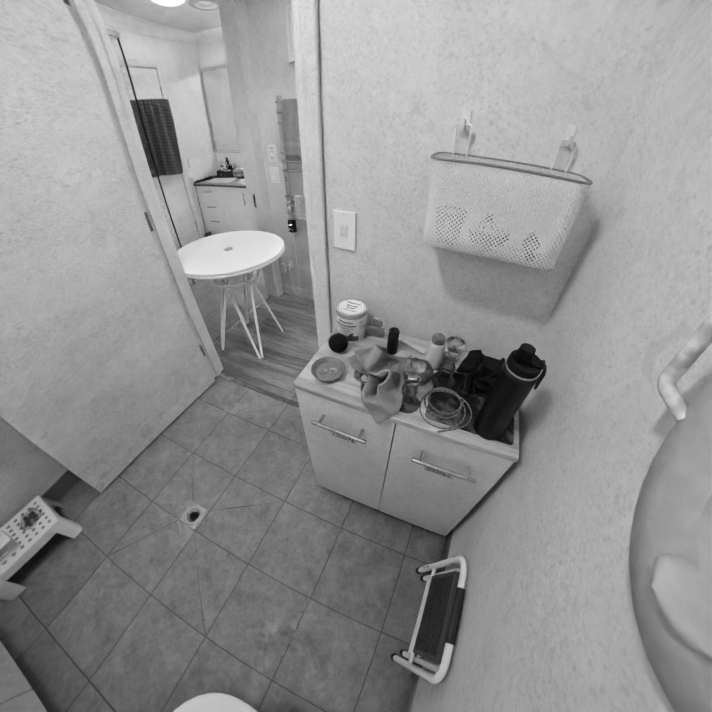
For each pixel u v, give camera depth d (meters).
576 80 0.429
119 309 1.125
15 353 0.795
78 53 0.692
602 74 0.406
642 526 0.209
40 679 0.739
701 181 0.263
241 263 1.516
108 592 0.928
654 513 0.199
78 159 0.801
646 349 0.325
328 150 0.699
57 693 0.720
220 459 1.426
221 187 3.220
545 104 0.475
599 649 0.231
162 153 2.701
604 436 0.369
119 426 1.258
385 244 0.810
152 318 1.289
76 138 0.771
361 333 0.922
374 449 0.860
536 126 0.506
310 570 1.072
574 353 0.543
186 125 2.932
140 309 1.218
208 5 1.880
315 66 0.565
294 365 1.968
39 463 1.074
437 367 0.834
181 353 1.509
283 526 1.199
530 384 0.526
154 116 2.510
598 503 0.333
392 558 1.114
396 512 1.134
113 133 0.869
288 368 1.945
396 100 0.573
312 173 0.737
